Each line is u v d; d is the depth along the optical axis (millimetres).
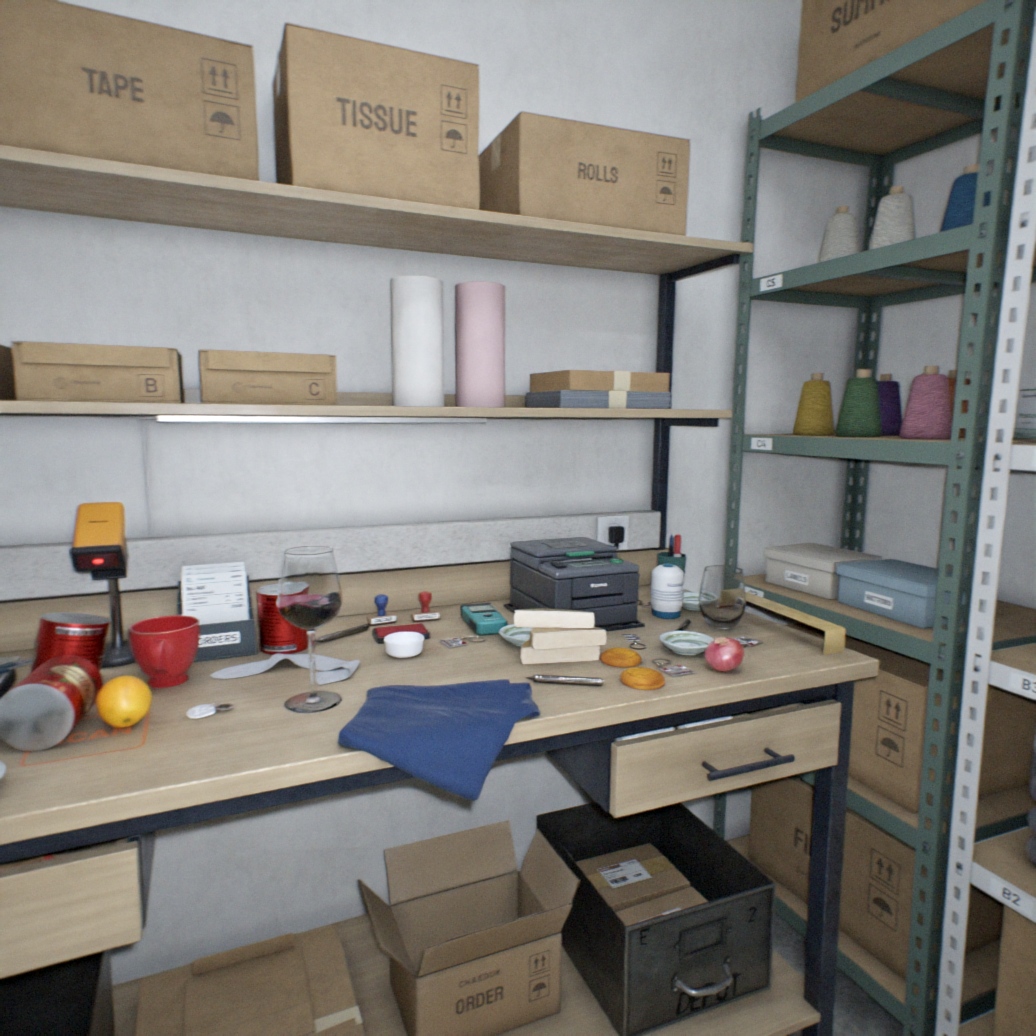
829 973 1375
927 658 1390
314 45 1137
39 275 1258
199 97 1087
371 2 1411
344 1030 1276
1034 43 1173
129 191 1122
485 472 1632
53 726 918
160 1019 1313
